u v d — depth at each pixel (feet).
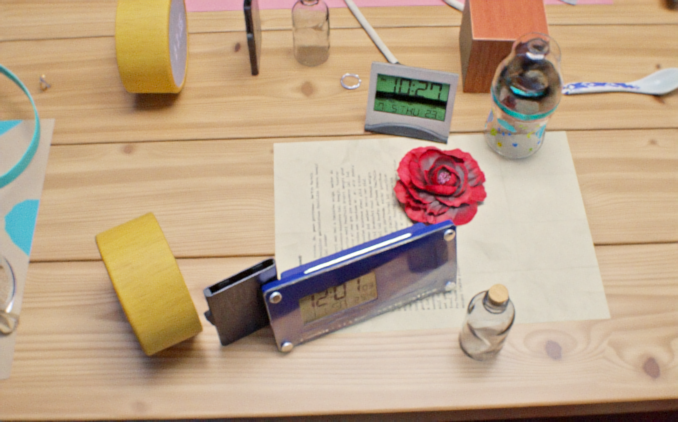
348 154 2.718
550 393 2.294
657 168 2.698
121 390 2.293
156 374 2.319
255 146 2.735
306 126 2.779
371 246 2.245
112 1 3.091
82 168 2.687
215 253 2.525
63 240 2.545
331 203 2.619
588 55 2.956
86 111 2.812
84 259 2.517
